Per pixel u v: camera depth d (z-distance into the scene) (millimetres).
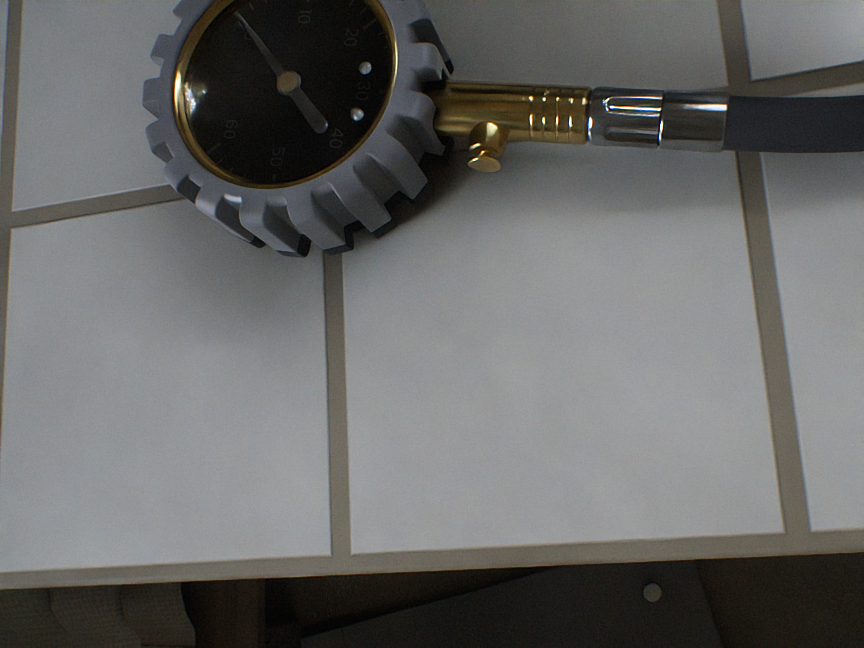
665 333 210
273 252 243
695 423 204
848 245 202
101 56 273
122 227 259
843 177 205
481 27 238
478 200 229
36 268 265
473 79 236
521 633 1020
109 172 264
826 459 195
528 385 217
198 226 252
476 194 230
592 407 212
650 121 202
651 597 979
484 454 217
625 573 1001
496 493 214
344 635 1077
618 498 206
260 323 240
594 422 211
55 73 276
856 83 208
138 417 246
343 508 224
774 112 195
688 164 216
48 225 266
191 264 250
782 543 195
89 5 278
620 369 211
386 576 1092
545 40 233
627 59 225
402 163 209
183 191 221
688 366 207
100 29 275
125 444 245
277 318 239
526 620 1021
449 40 240
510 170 229
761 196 210
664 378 208
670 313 211
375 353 230
